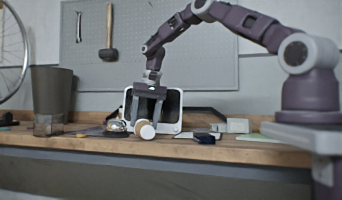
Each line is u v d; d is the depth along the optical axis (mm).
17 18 1742
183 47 1525
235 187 1405
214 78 1457
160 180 1543
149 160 952
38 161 1842
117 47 1667
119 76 1651
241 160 816
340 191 431
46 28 1883
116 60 1665
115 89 1651
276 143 925
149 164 951
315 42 557
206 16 844
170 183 1523
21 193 1876
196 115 1473
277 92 1362
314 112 545
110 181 1650
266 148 822
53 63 1846
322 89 551
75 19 1785
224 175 864
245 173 843
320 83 552
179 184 1505
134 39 1631
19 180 1889
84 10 1765
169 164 927
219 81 1447
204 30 1490
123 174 1623
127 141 949
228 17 752
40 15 1907
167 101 1174
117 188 1632
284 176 806
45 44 1878
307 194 1293
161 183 1540
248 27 711
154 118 1045
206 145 871
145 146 923
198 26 1502
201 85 1478
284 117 578
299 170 793
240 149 819
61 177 1772
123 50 1652
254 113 1394
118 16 1677
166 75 1550
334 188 438
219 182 1433
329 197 447
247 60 1420
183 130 1329
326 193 455
